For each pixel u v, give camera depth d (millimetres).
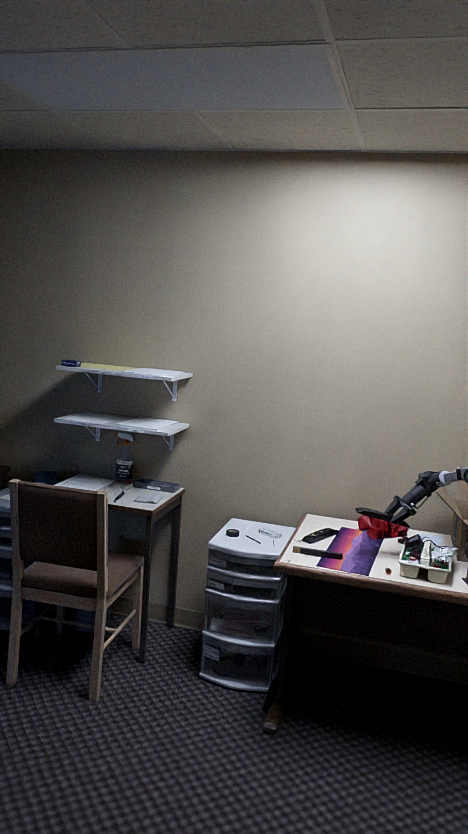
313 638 3386
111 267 3425
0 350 3658
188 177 3259
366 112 2465
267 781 2432
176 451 3459
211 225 3259
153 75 2228
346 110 2439
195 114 2639
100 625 2818
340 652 3358
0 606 3590
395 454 3164
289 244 3171
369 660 3323
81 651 3241
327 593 2876
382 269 3073
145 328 3418
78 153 3393
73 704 2810
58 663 3119
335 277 3134
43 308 3557
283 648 2864
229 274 3266
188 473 3456
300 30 1806
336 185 3080
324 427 3238
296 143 2975
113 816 2211
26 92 2514
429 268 3019
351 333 3147
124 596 3648
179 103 2509
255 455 3348
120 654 3240
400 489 3179
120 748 2553
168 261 3340
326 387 3211
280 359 3253
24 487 2771
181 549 3522
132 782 2376
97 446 3576
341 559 2634
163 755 2531
